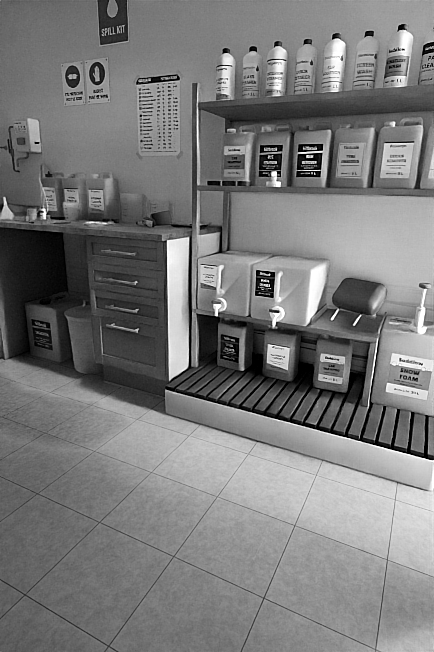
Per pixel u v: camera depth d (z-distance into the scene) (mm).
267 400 1941
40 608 1118
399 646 1047
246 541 1350
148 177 2542
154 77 2352
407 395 1854
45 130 2803
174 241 1974
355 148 1815
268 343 2130
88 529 1382
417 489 1611
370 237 2064
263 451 1824
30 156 2924
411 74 1816
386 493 1585
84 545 1319
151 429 1970
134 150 2536
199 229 2077
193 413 2020
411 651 1036
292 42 1993
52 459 1733
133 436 1910
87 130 2652
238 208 2334
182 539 1352
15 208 3102
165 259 1947
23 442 1844
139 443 1858
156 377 2163
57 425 1983
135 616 1103
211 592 1175
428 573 1252
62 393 2293
